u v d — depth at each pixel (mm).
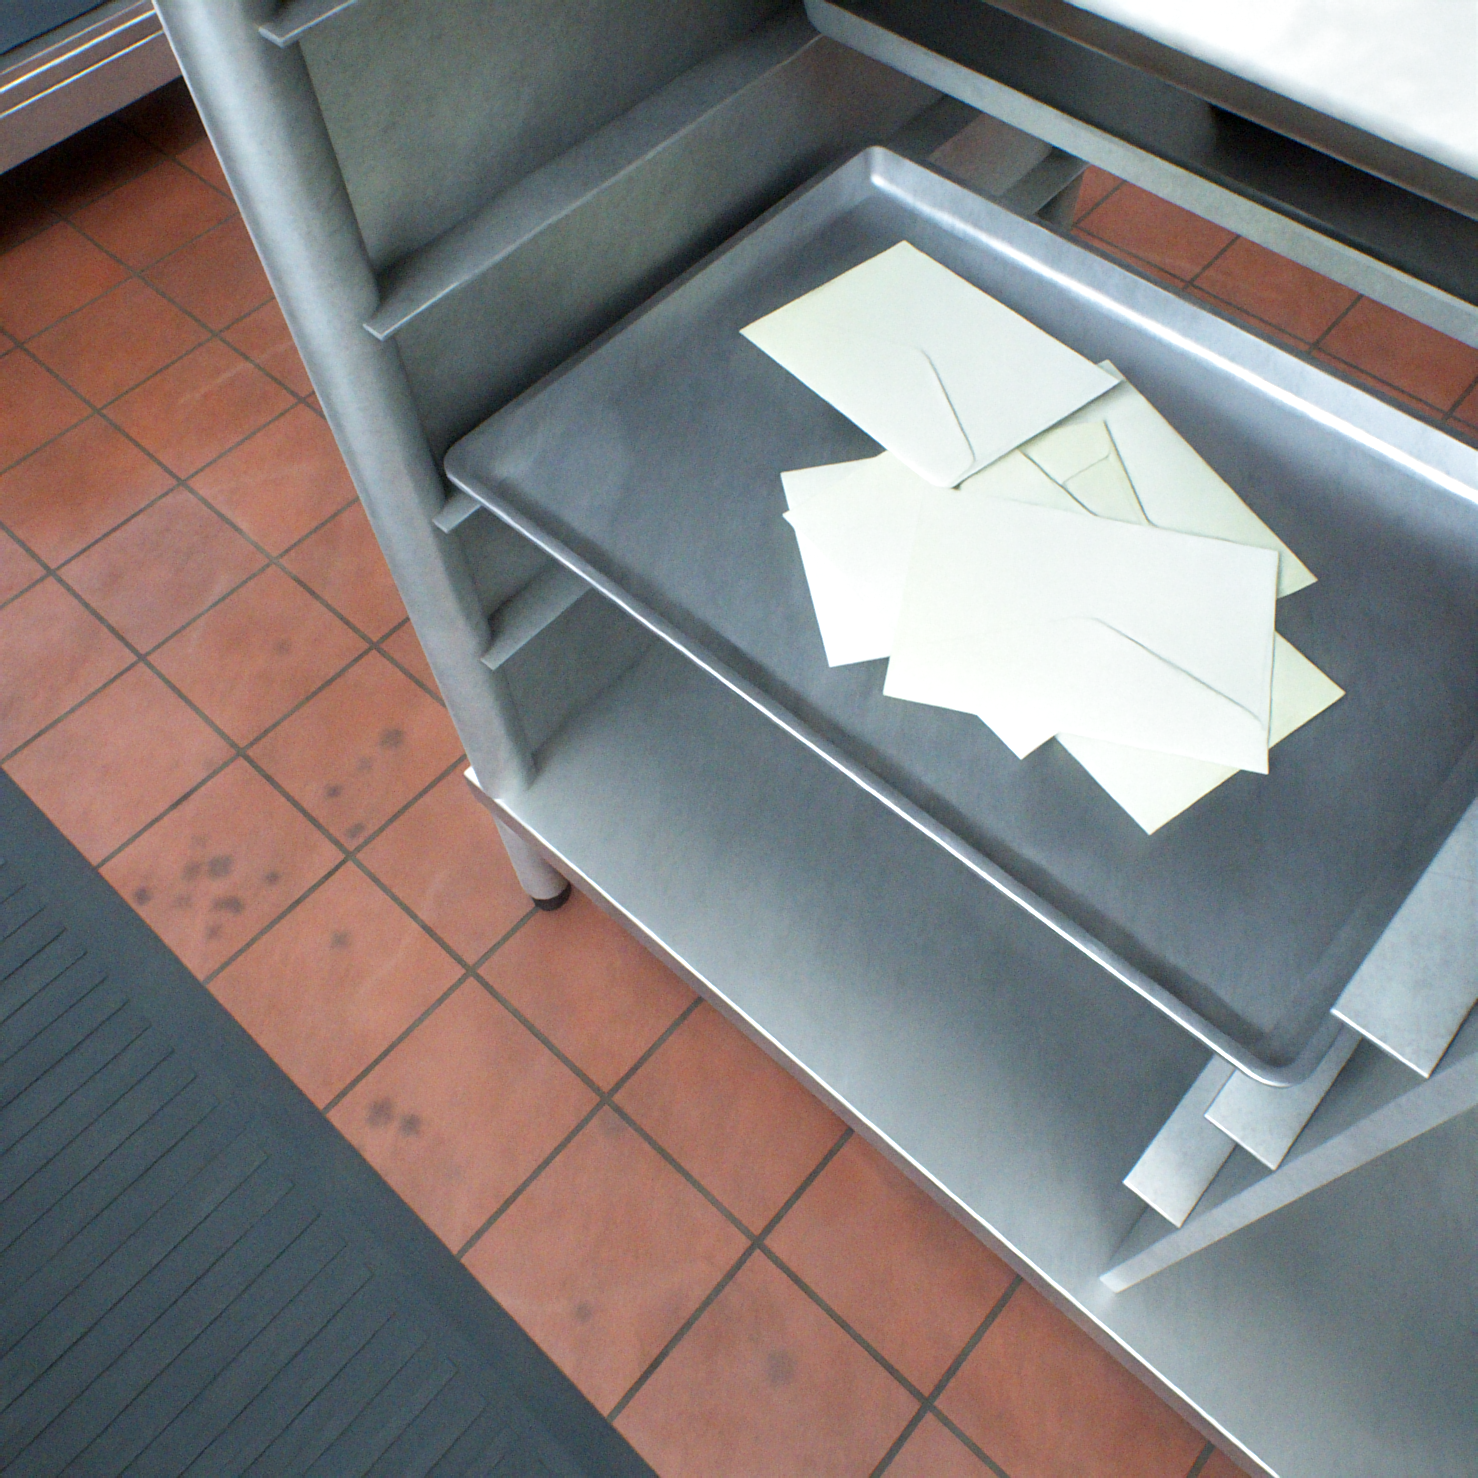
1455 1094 339
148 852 1055
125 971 996
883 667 556
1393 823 511
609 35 540
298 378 1338
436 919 1018
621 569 587
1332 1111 430
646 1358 852
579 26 525
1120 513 587
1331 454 614
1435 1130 724
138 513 1246
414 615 671
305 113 433
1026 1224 702
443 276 519
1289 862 504
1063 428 614
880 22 562
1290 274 1388
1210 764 524
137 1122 934
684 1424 831
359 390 528
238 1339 858
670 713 879
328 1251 885
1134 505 589
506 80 512
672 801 843
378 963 1000
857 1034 759
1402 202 525
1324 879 500
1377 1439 646
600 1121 933
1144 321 659
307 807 1074
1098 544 567
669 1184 909
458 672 712
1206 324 639
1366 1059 439
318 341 505
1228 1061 444
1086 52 584
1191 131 552
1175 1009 451
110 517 1244
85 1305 872
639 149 559
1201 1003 475
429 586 644
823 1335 857
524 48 510
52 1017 977
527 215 537
